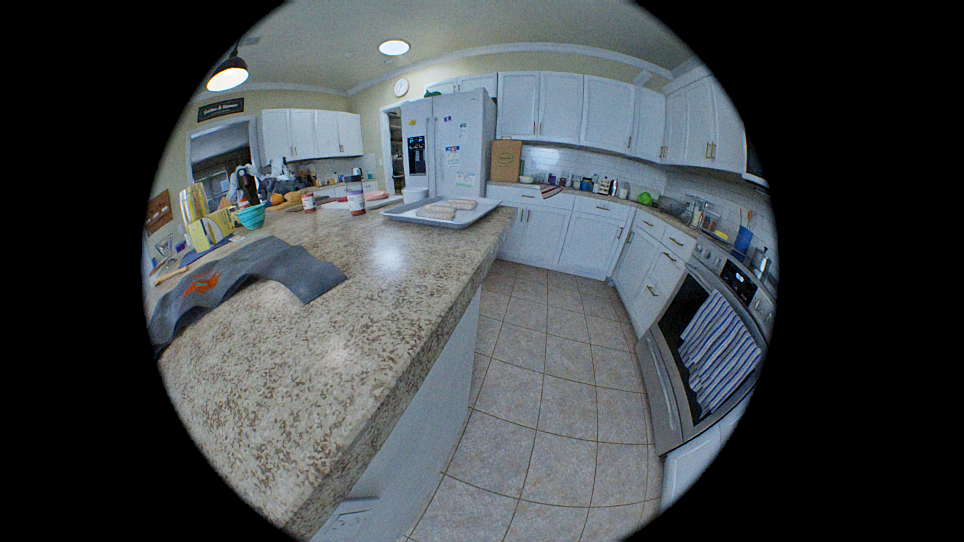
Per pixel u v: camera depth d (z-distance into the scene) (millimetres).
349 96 2386
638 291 1110
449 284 179
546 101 1385
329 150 2287
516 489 452
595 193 1468
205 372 57
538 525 291
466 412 745
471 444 637
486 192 1801
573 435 620
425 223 350
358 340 116
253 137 1347
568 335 1174
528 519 325
